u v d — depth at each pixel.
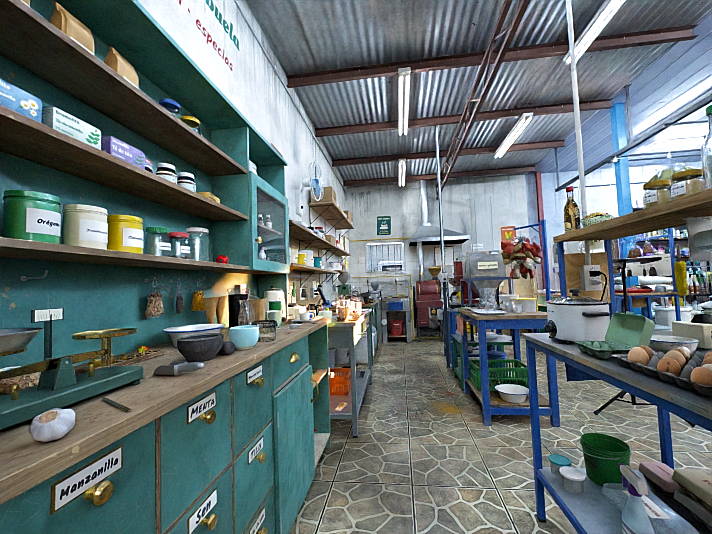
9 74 0.847
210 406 0.838
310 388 1.689
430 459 1.977
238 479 0.967
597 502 1.216
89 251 0.829
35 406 0.541
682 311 3.409
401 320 6.245
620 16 2.612
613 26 2.708
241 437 0.995
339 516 1.515
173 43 1.151
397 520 1.476
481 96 3.004
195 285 1.583
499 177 6.502
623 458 1.275
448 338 4.112
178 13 1.589
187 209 1.464
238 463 0.971
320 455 1.903
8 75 0.844
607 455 1.287
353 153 5.149
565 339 1.245
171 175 1.244
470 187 6.568
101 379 0.668
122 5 0.988
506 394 2.478
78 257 0.879
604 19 2.464
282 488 1.255
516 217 6.420
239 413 0.989
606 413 2.552
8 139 0.760
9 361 0.820
